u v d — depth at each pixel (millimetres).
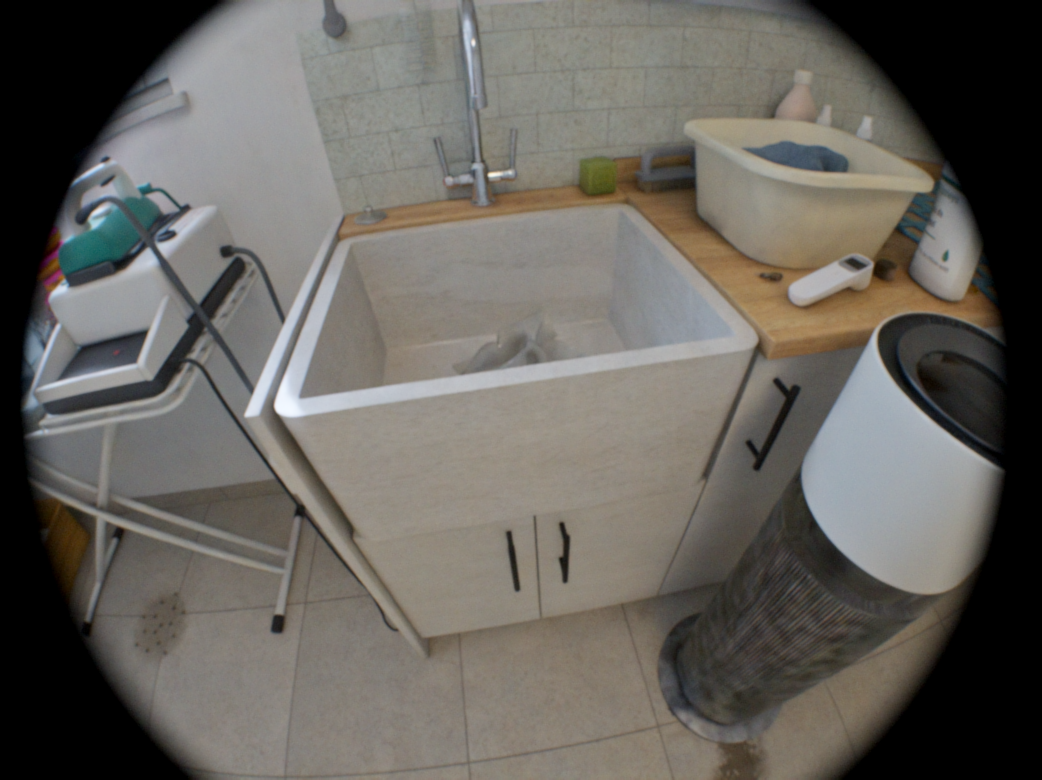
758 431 647
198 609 1185
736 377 530
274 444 489
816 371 573
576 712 967
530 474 604
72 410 550
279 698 1009
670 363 495
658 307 736
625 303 892
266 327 1058
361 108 766
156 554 1324
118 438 1216
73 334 599
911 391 348
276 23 647
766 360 544
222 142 765
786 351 503
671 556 906
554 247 881
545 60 756
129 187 624
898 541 364
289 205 873
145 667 1047
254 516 1424
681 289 644
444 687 1025
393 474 559
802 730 876
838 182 482
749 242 624
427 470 564
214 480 1407
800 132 735
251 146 782
